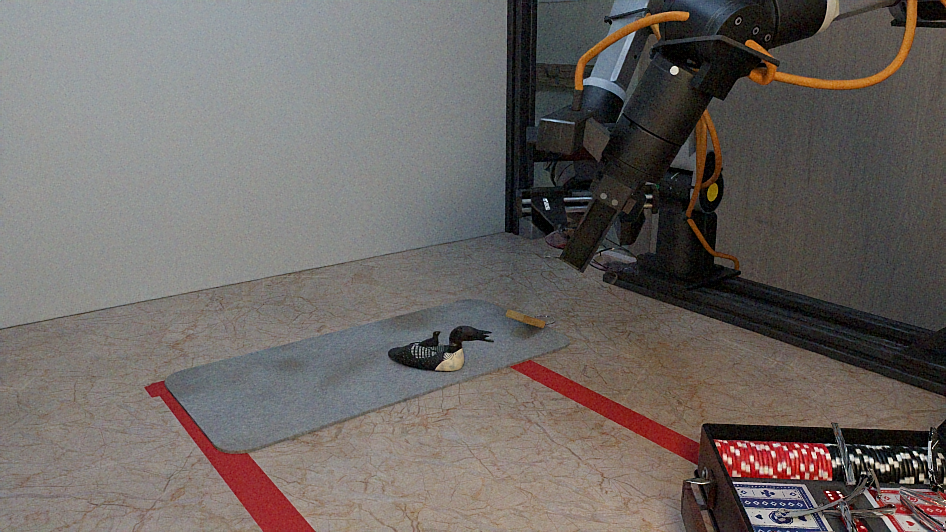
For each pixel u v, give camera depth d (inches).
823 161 69.06
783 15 22.64
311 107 46.23
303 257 48.23
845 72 66.08
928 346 32.46
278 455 26.92
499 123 55.52
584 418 29.56
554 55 93.93
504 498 24.40
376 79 48.51
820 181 69.62
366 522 23.18
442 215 54.25
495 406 30.52
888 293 66.51
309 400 30.70
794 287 73.60
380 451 27.18
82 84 38.37
